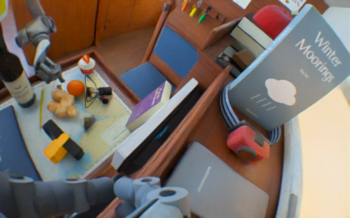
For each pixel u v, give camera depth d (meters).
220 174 0.138
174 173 0.122
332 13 0.418
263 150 0.159
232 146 0.176
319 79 0.163
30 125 0.312
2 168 0.168
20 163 0.219
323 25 0.129
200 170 0.133
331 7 0.451
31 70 1.079
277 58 0.177
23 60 1.076
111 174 0.356
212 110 0.221
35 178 0.223
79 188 0.056
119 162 0.216
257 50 0.494
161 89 0.445
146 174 0.107
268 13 0.463
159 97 0.406
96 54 0.587
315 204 0.096
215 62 0.327
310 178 0.137
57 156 0.302
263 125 0.246
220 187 0.127
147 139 0.216
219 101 0.235
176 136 0.145
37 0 0.494
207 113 0.212
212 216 0.103
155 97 0.431
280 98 0.205
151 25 2.590
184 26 0.965
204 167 0.137
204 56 0.332
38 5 0.506
